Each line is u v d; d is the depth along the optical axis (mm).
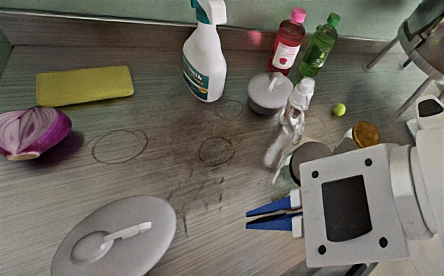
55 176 330
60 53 427
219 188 418
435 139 160
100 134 383
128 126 409
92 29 436
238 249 378
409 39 688
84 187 337
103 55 461
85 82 401
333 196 163
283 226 199
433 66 655
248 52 652
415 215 148
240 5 550
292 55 587
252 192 440
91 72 415
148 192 368
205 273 343
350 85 784
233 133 491
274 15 618
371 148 181
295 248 418
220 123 491
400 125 782
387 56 1041
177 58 535
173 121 449
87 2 411
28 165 324
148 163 390
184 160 418
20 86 371
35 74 390
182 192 388
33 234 291
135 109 430
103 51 466
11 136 303
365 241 162
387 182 169
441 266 649
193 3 402
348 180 167
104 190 345
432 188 139
